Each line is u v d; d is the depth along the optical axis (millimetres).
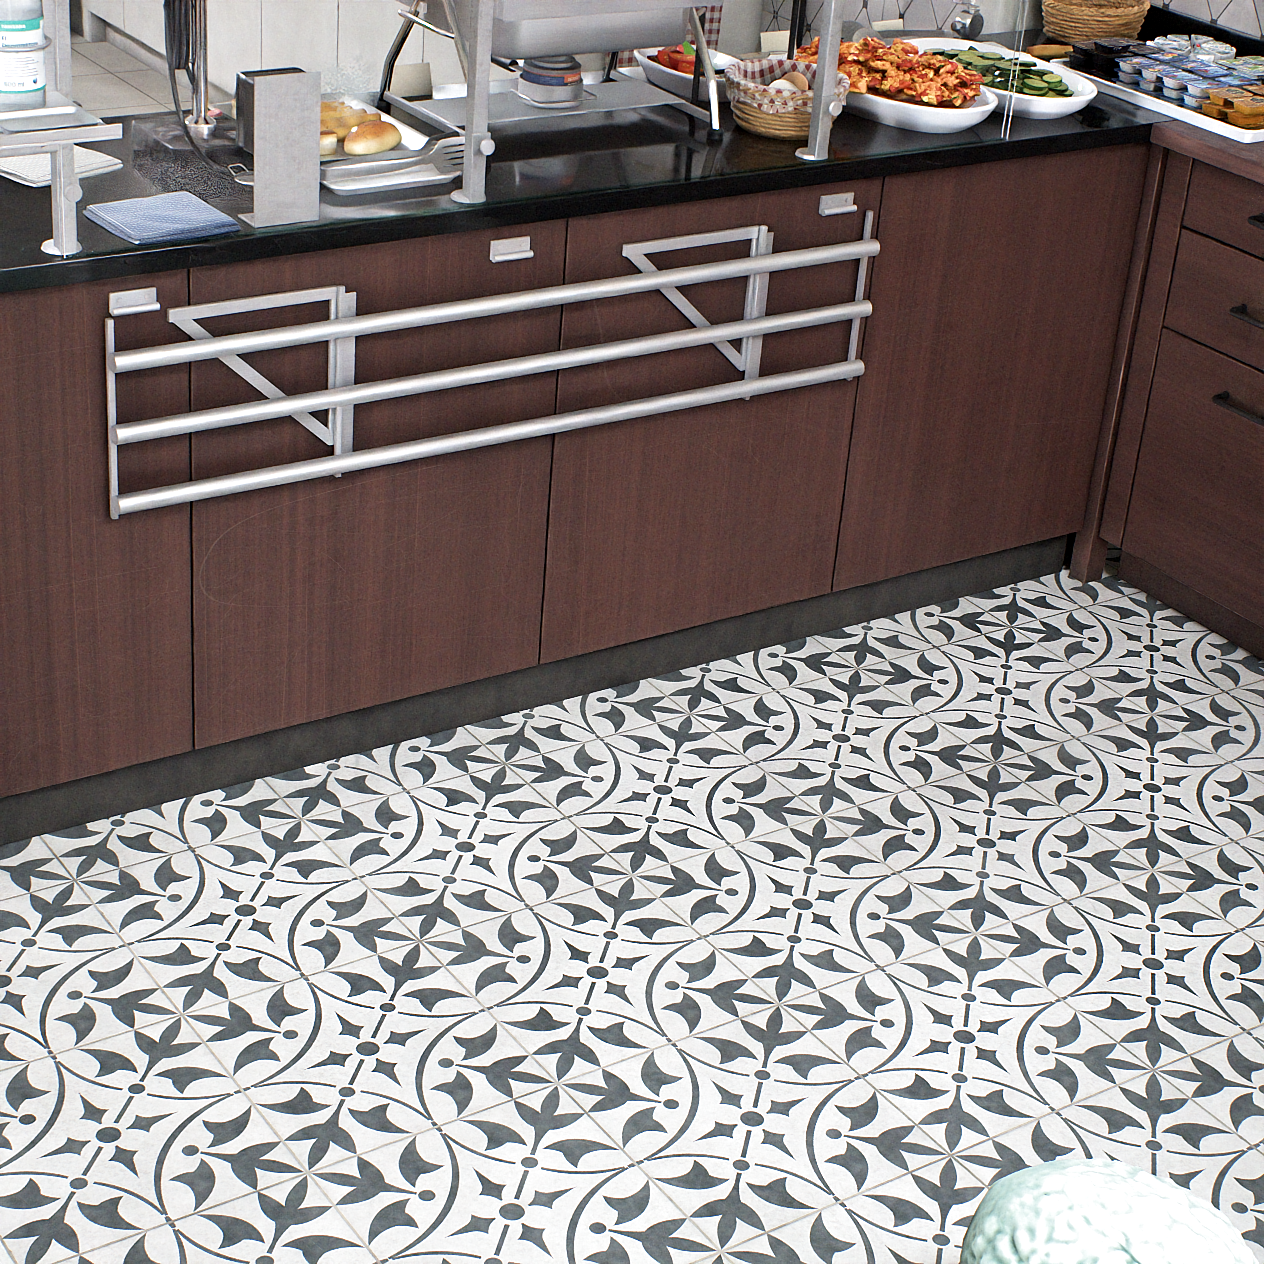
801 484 3705
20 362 2873
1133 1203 2259
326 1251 2550
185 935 3041
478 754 3497
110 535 3045
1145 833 3440
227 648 3223
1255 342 3746
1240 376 3786
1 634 3017
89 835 3229
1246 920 3257
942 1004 3031
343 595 3295
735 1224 2636
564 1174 2689
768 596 3769
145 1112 2729
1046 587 4145
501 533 3407
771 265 3424
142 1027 2868
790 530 3735
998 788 3522
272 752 3382
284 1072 2812
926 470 3852
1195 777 3595
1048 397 3943
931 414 3803
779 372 3579
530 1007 2961
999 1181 2334
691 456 3551
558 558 3488
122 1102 2742
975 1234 2307
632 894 3201
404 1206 2622
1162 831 3448
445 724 3544
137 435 2957
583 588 3541
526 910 3148
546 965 3042
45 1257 2511
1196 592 4051
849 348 3624
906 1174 2733
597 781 3454
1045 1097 2878
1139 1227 2241
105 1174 2632
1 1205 2576
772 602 3780
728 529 3658
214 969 2982
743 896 3217
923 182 3581
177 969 2976
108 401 2945
